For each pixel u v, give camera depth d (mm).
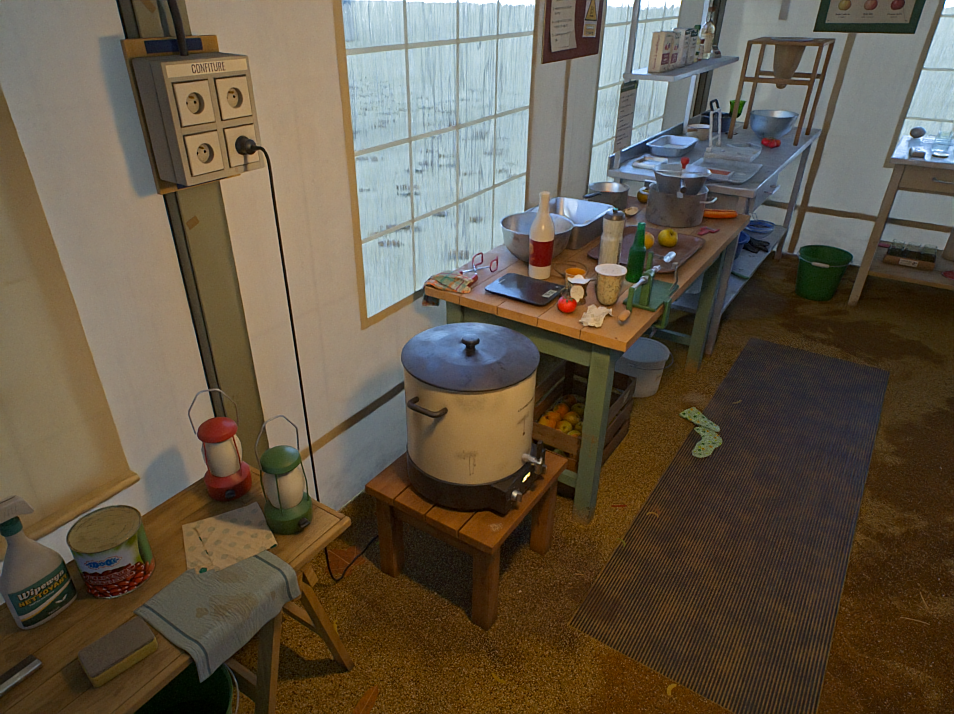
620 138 3048
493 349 1714
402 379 2417
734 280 3529
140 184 1372
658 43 2872
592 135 3188
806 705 1702
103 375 1426
